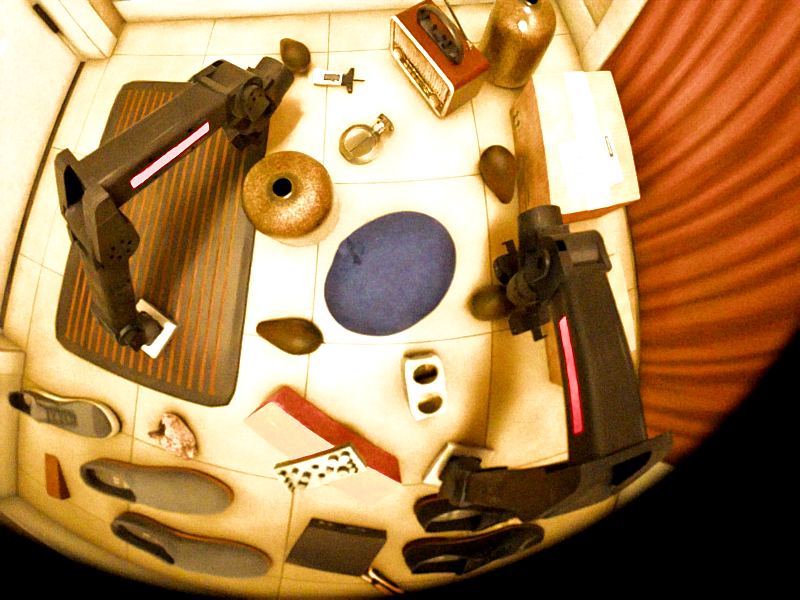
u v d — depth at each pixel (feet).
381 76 2.487
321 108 2.403
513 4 1.939
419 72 2.211
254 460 0.801
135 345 1.137
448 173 1.913
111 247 0.921
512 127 1.989
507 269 1.184
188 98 1.355
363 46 2.693
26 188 2.110
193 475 0.664
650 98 1.336
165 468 0.692
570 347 0.463
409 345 1.248
